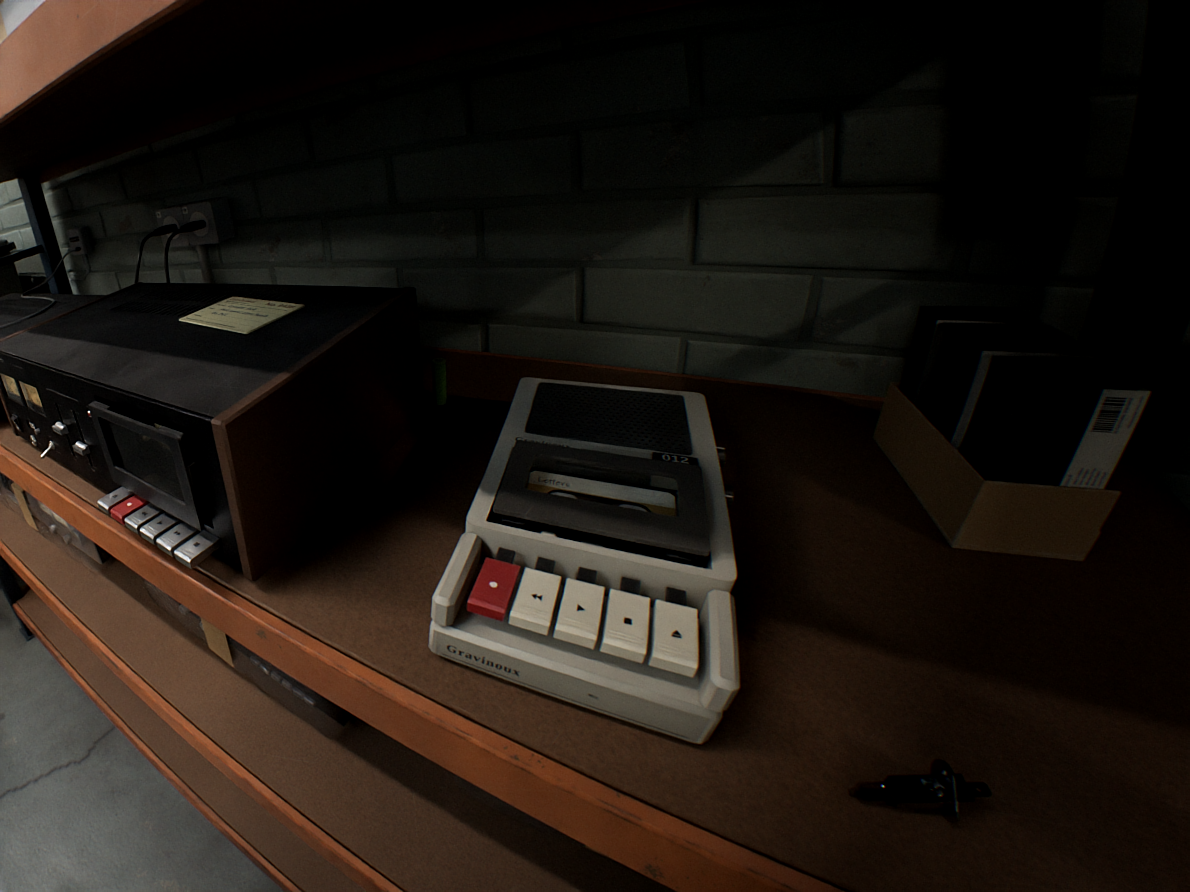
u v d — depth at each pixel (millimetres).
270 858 588
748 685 152
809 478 226
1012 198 152
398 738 239
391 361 404
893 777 85
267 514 325
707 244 355
